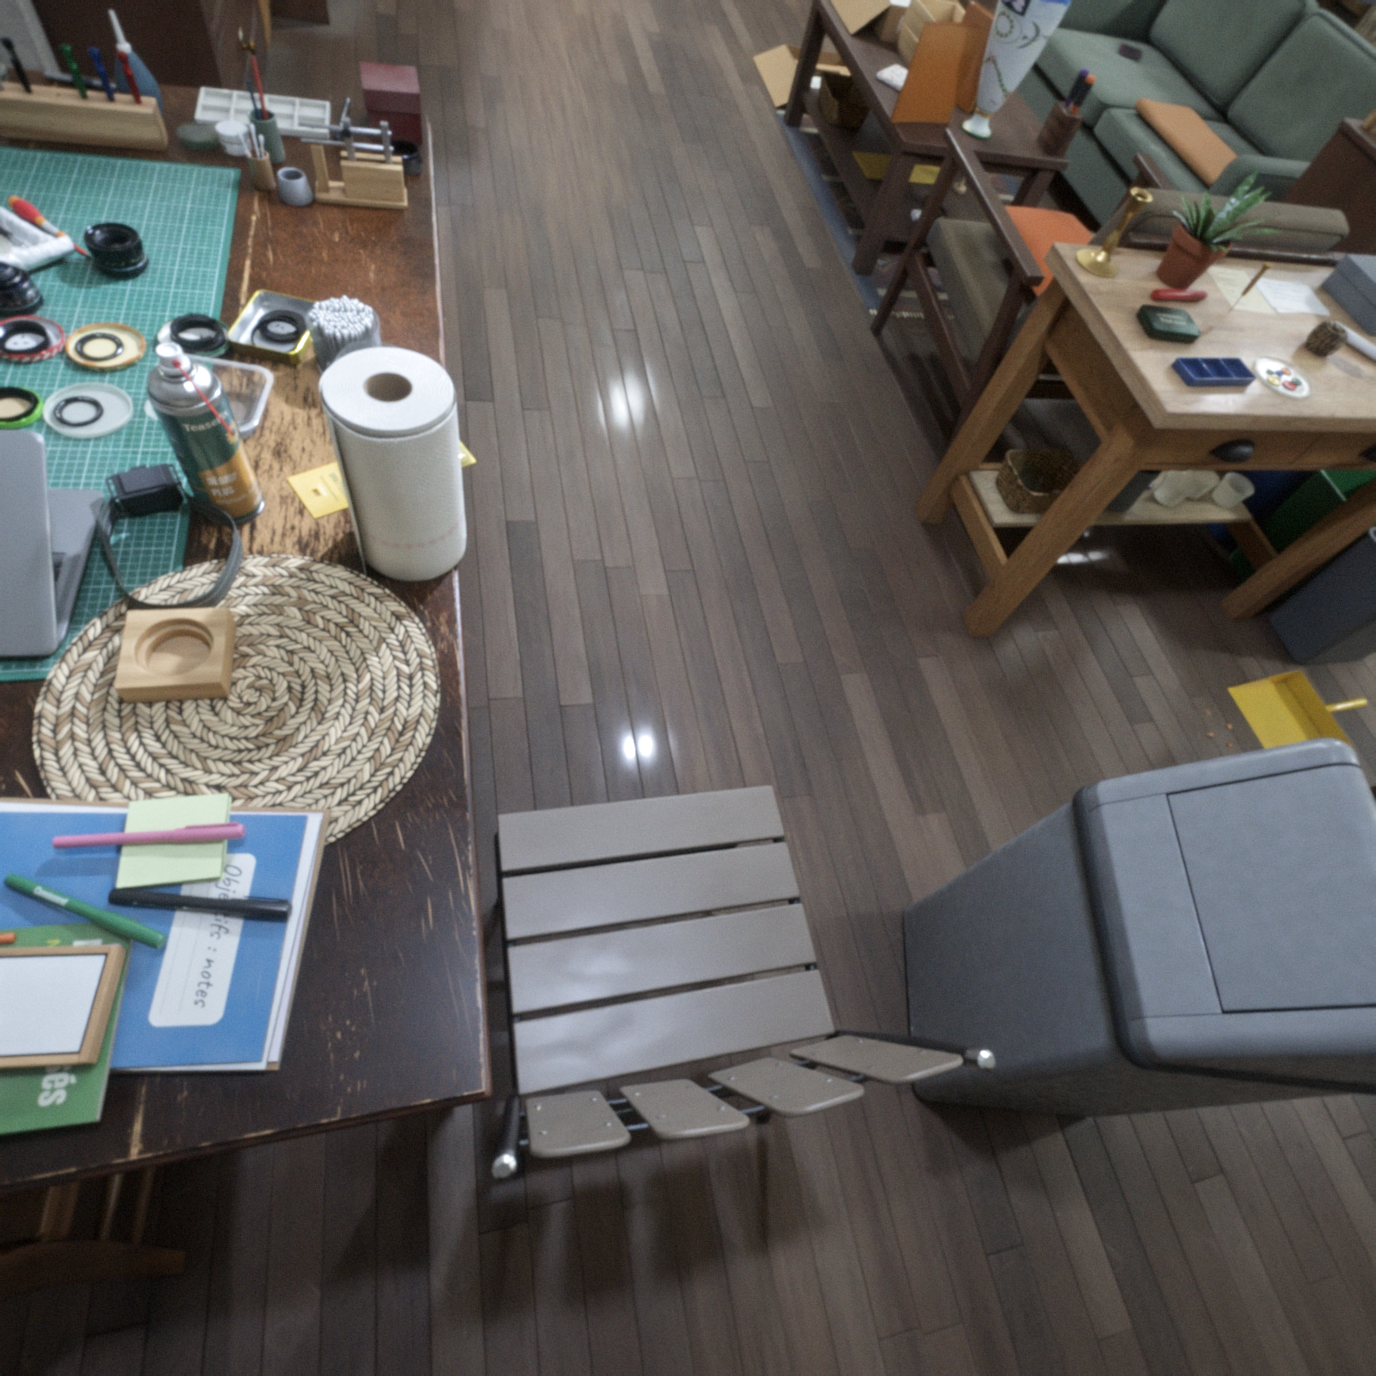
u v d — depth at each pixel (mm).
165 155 1232
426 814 783
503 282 2425
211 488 858
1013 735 1914
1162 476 2219
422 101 2866
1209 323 1578
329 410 740
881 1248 1315
